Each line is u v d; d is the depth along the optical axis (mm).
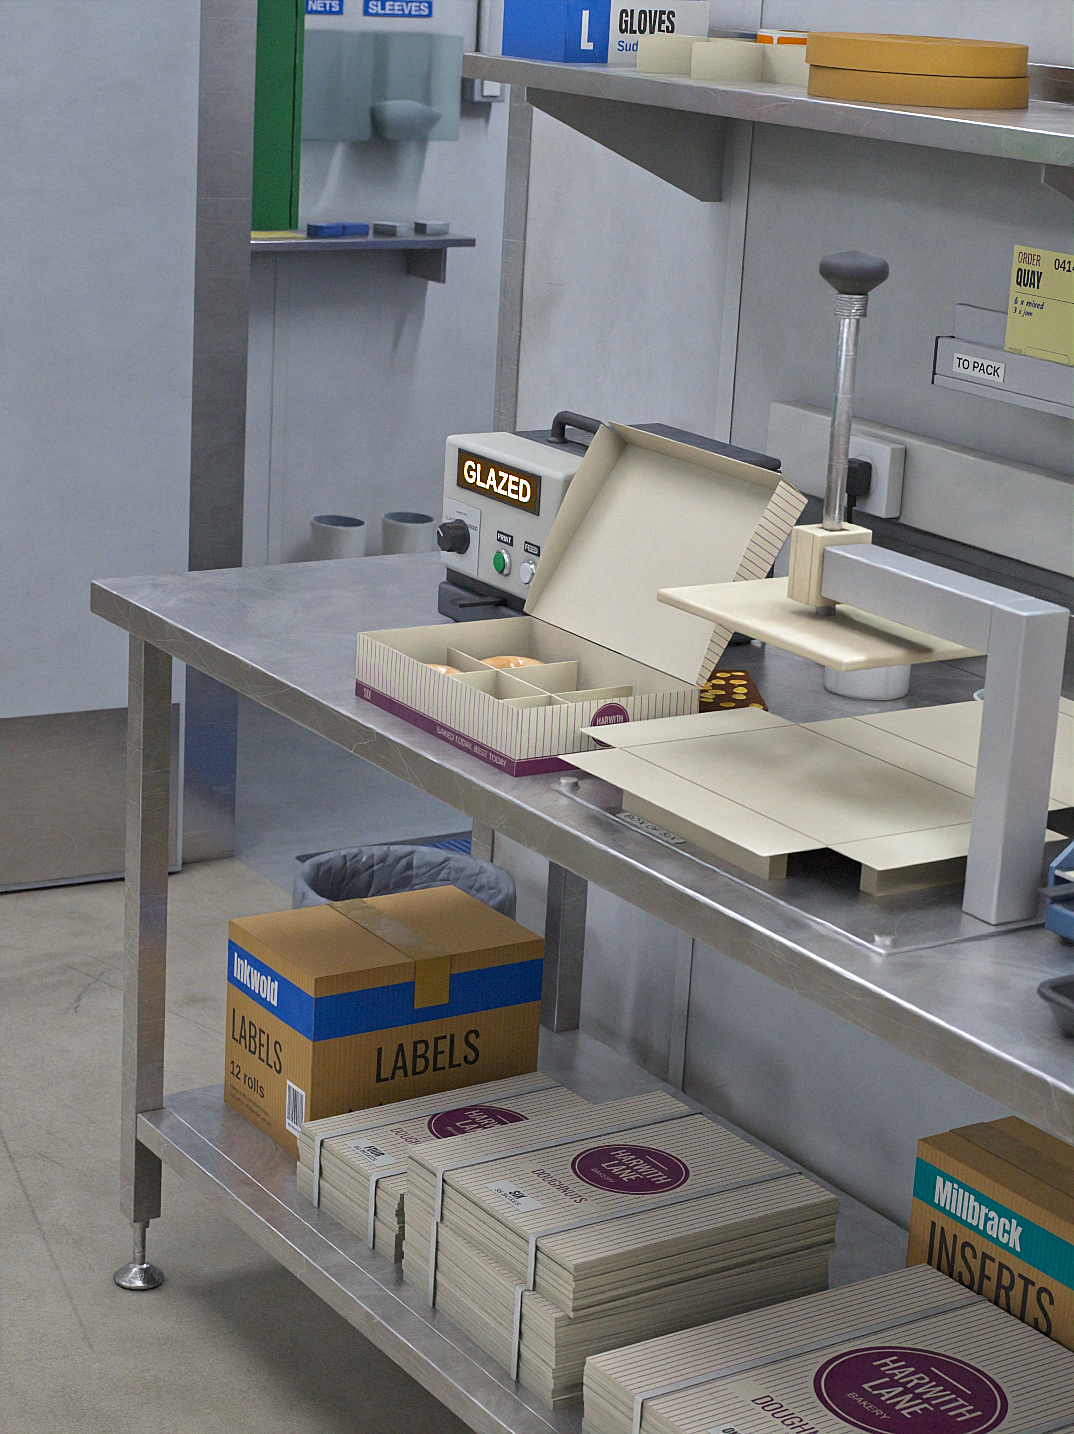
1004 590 2384
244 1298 3604
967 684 3155
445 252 6211
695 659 2841
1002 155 2701
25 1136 4033
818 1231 3040
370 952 3445
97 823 5032
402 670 2885
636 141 3522
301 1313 3574
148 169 4763
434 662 3018
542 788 2696
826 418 3422
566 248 3918
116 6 4664
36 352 4753
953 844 2446
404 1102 3408
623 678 2930
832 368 3465
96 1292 3598
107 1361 3432
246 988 3505
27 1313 3536
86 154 4705
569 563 3059
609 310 3847
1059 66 3071
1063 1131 2072
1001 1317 2962
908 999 2217
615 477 3068
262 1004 3472
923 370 3326
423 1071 3474
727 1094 3805
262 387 6224
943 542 3328
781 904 2413
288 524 6347
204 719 5141
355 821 5490
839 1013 2278
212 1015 4504
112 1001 4538
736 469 2894
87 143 4701
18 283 4707
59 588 4883
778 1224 3005
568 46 3356
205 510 5034
